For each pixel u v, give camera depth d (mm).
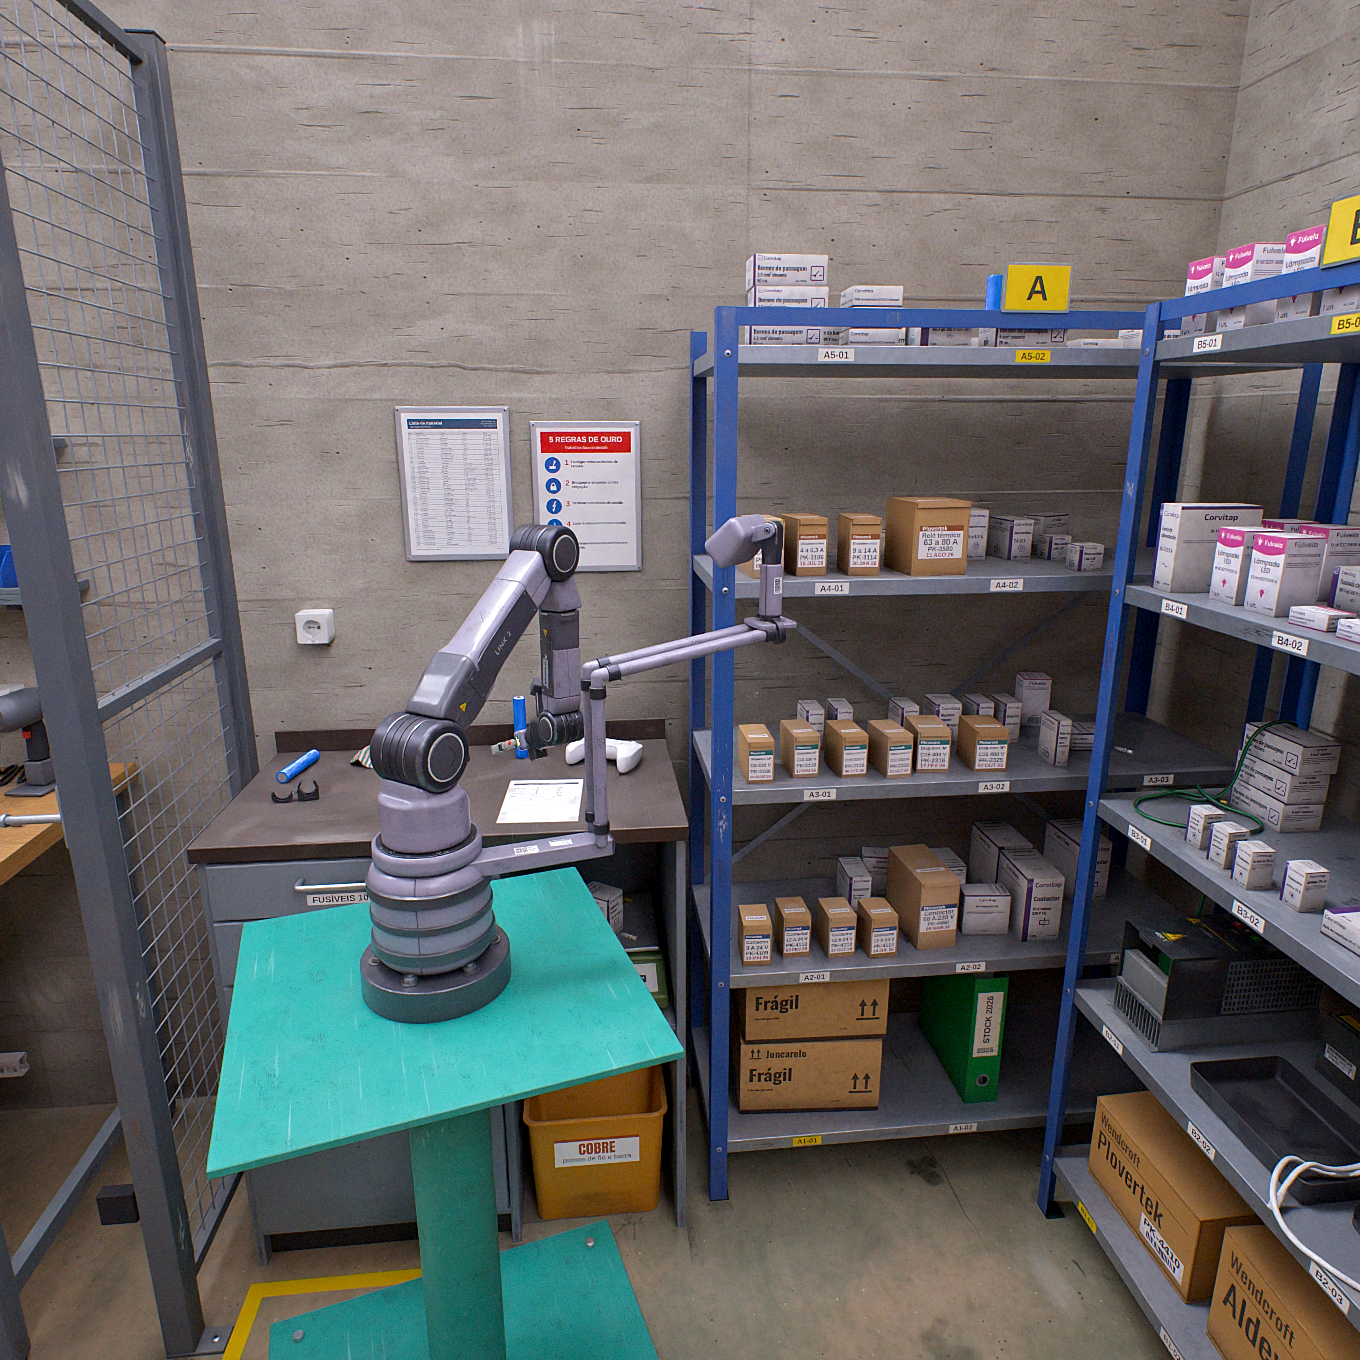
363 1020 1201
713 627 1663
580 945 1376
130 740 2043
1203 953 1580
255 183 1788
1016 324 1567
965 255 1964
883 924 1880
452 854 1184
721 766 1715
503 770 1925
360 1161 1762
